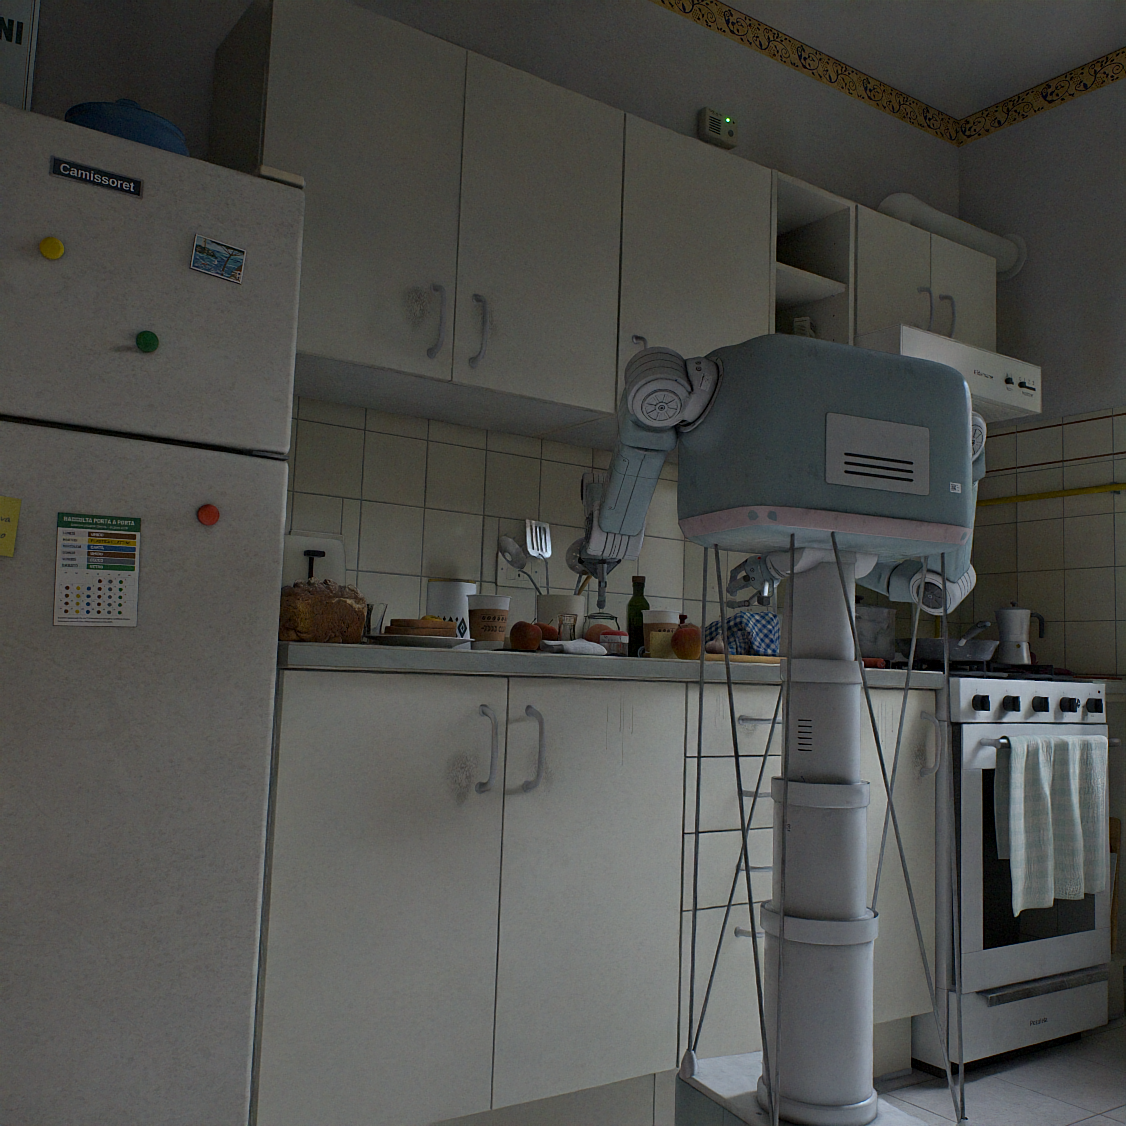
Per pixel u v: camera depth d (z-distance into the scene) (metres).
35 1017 1.415
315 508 2.343
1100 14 3.135
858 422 1.633
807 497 1.588
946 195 3.679
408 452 2.477
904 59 3.396
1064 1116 2.297
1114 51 3.308
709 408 1.646
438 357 2.154
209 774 1.559
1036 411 3.057
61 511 1.471
